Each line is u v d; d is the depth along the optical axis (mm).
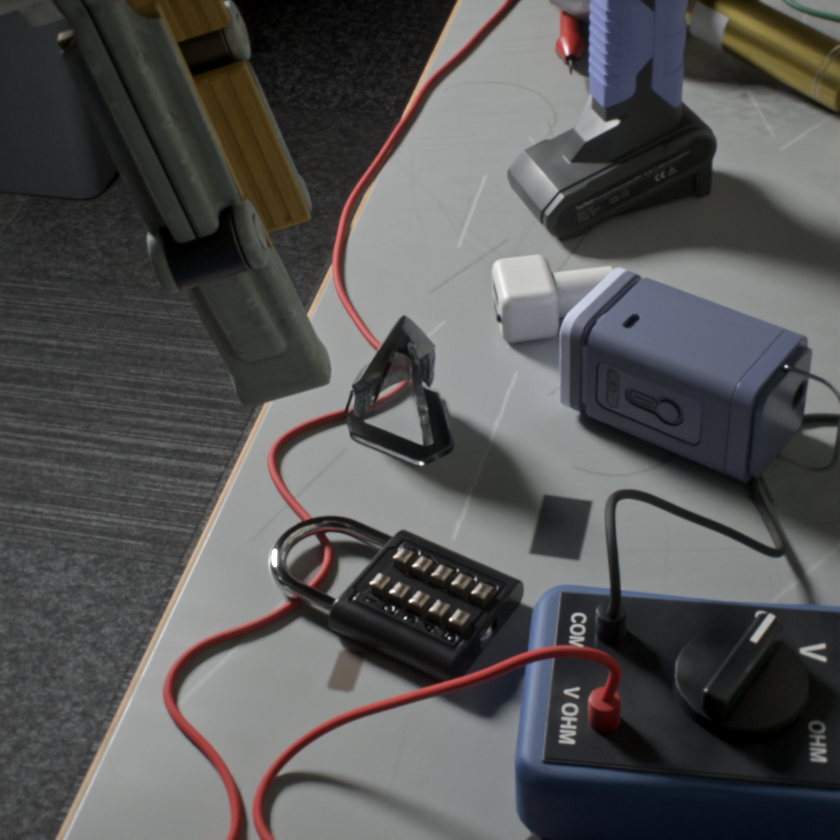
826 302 701
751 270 723
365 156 2436
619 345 610
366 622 557
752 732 480
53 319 2163
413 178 798
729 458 604
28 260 2274
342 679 554
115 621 1735
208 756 529
